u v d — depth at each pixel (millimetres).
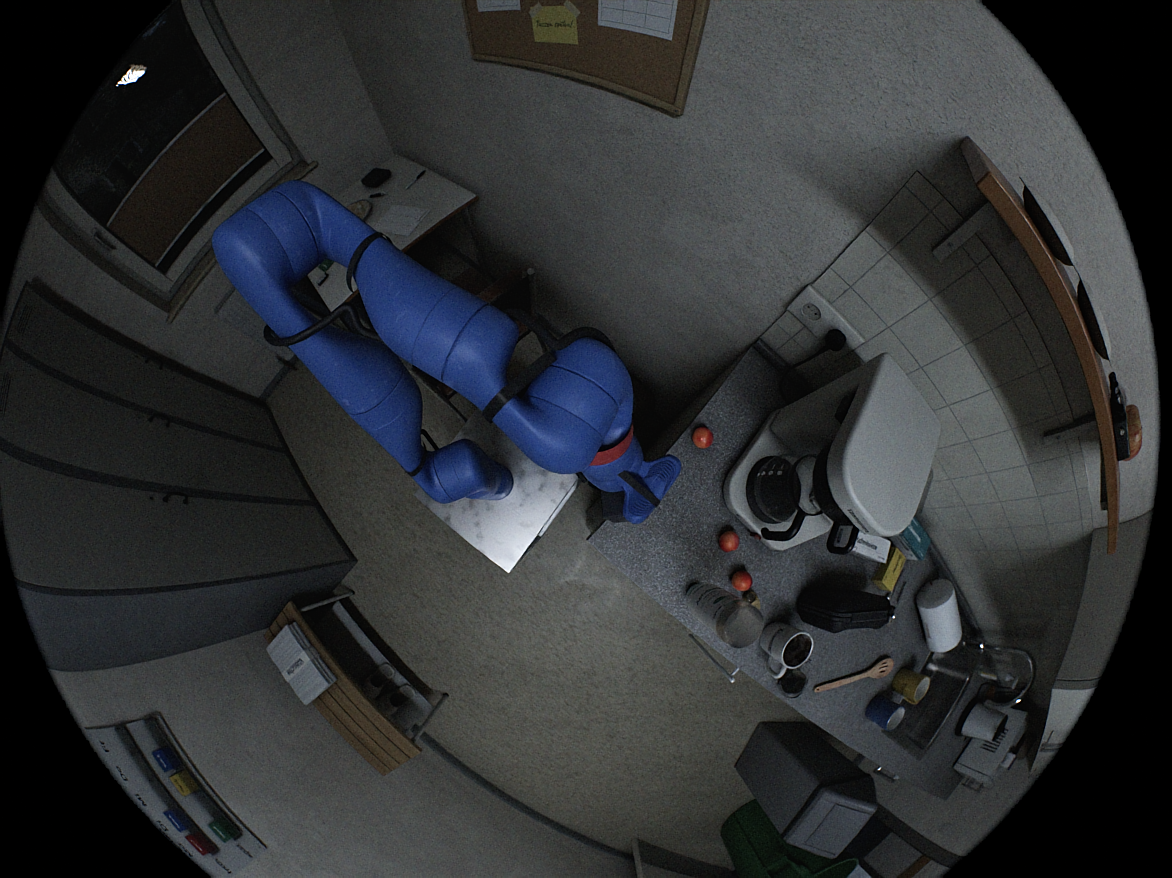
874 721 421
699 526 612
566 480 807
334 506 1466
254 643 818
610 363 233
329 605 1328
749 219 483
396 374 334
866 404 317
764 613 563
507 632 1340
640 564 595
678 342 977
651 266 796
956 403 347
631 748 1170
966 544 444
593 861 790
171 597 394
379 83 764
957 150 134
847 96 199
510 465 815
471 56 494
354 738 785
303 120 752
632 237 756
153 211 461
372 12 410
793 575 582
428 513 1474
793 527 446
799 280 499
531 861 673
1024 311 163
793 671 496
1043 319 139
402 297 197
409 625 1330
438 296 204
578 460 229
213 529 687
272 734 549
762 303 614
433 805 763
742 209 477
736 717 1199
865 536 545
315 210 191
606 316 1189
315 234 201
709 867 779
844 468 300
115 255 376
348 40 567
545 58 415
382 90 799
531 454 230
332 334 258
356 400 305
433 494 481
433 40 479
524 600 1382
